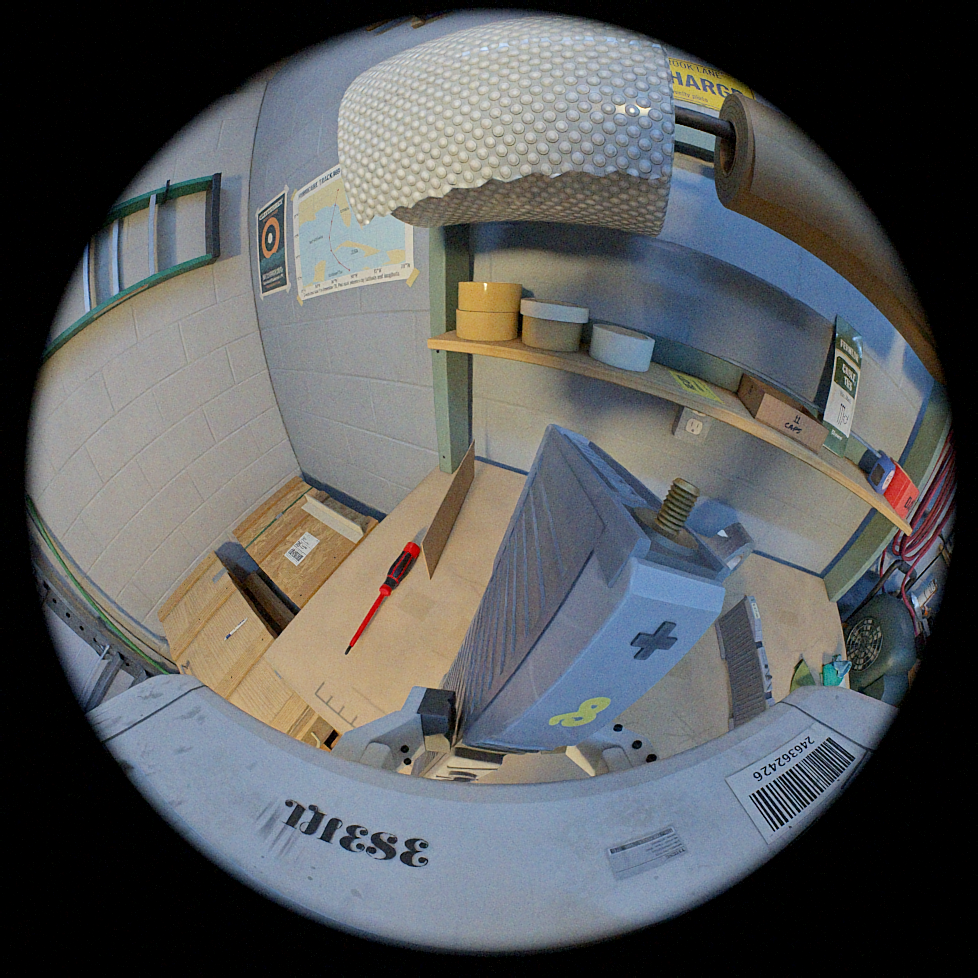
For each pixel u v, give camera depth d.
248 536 1.020
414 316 0.625
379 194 0.166
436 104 0.080
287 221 0.541
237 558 1.132
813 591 0.383
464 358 0.583
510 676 0.053
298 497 1.242
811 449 0.243
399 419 0.852
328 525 1.084
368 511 1.310
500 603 0.094
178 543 0.766
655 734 0.264
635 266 0.369
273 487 1.309
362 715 0.291
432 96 0.073
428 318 0.612
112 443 0.375
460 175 0.142
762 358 0.333
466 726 0.066
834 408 0.234
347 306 0.679
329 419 1.038
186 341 0.603
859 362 0.170
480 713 0.059
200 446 0.829
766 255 0.218
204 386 0.769
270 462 1.251
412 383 0.751
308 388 0.989
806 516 0.408
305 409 1.085
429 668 0.363
